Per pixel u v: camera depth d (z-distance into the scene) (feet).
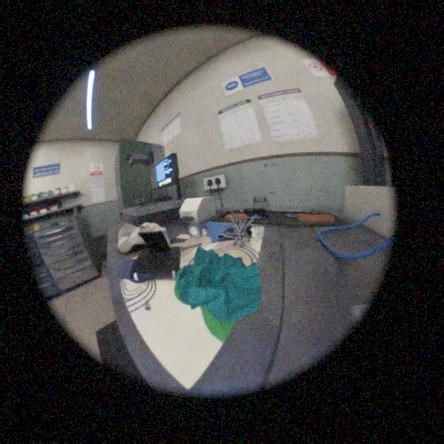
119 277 0.413
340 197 0.837
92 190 3.636
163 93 2.392
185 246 0.852
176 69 1.340
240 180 1.951
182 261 0.633
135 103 2.361
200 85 1.664
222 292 0.311
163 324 0.205
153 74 1.280
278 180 1.516
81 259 1.973
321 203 1.102
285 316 0.176
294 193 1.391
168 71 1.347
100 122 2.232
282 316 0.182
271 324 0.169
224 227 1.232
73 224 1.907
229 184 2.115
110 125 2.856
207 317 0.247
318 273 0.275
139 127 4.208
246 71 0.912
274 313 0.206
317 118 0.692
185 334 0.177
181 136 2.580
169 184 1.992
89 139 2.700
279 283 0.333
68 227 1.637
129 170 3.010
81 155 2.574
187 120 2.301
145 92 1.997
